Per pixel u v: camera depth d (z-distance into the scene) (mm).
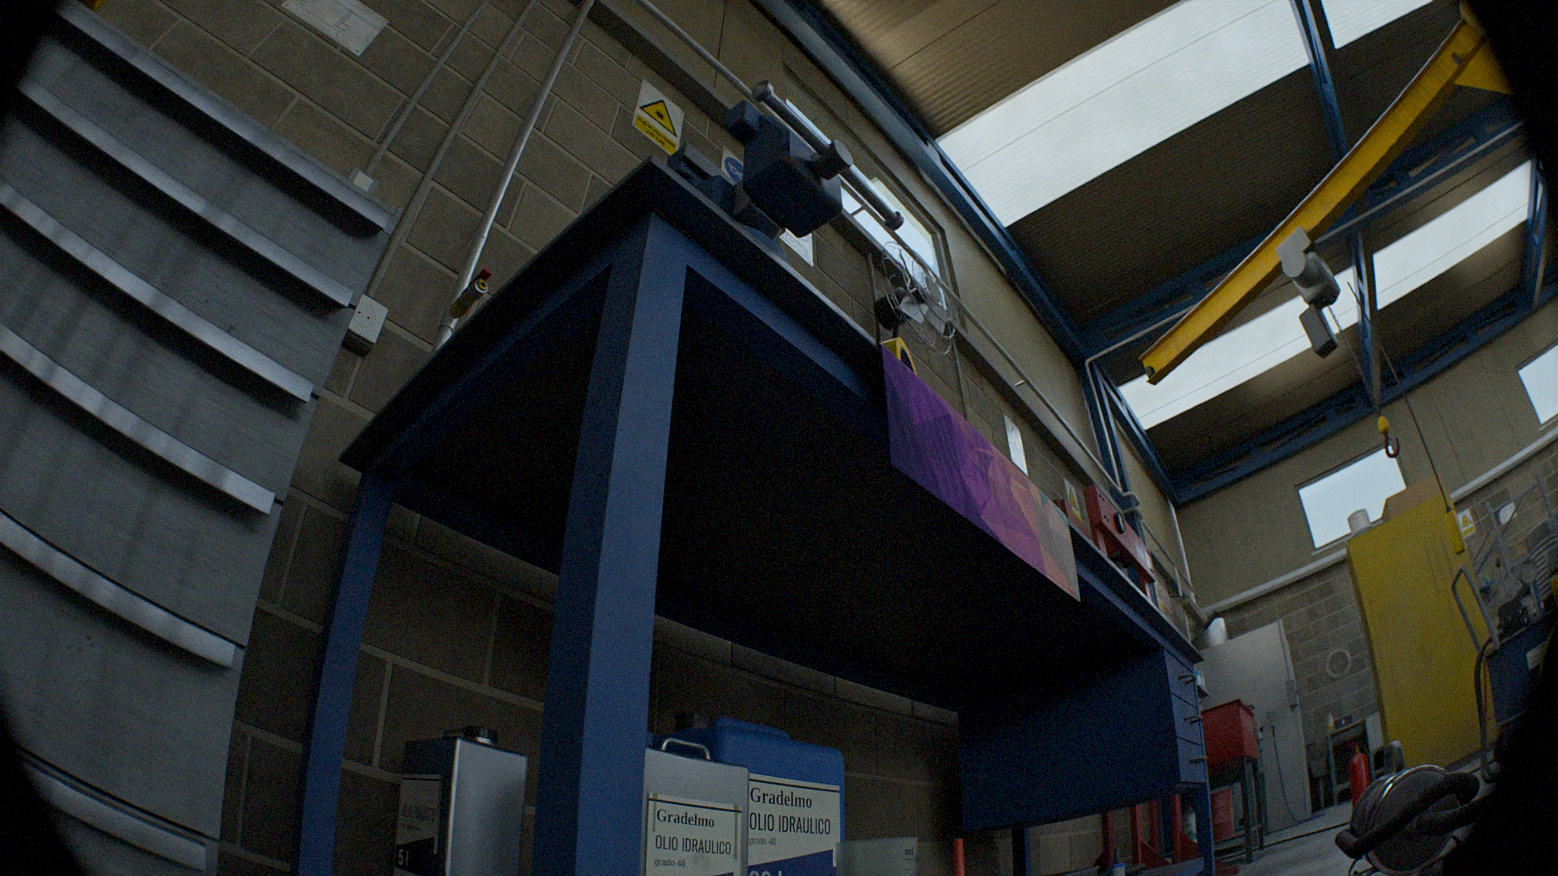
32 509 366
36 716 305
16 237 389
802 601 1499
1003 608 1557
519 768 827
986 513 928
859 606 1524
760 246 745
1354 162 2947
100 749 348
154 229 539
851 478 1102
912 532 1246
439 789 754
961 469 913
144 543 457
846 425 992
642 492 549
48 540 373
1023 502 1053
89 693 361
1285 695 5311
